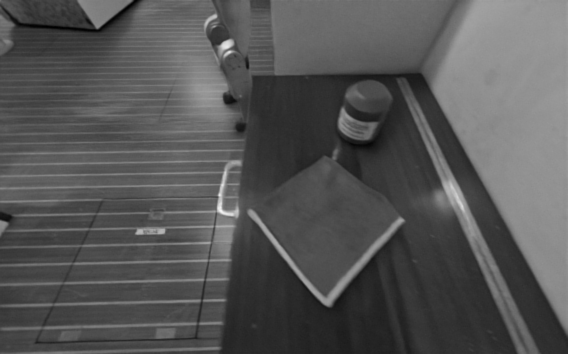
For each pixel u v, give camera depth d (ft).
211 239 2.703
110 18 5.522
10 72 4.489
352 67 2.047
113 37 5.230
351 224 1.228
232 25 2.342
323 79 1.980
